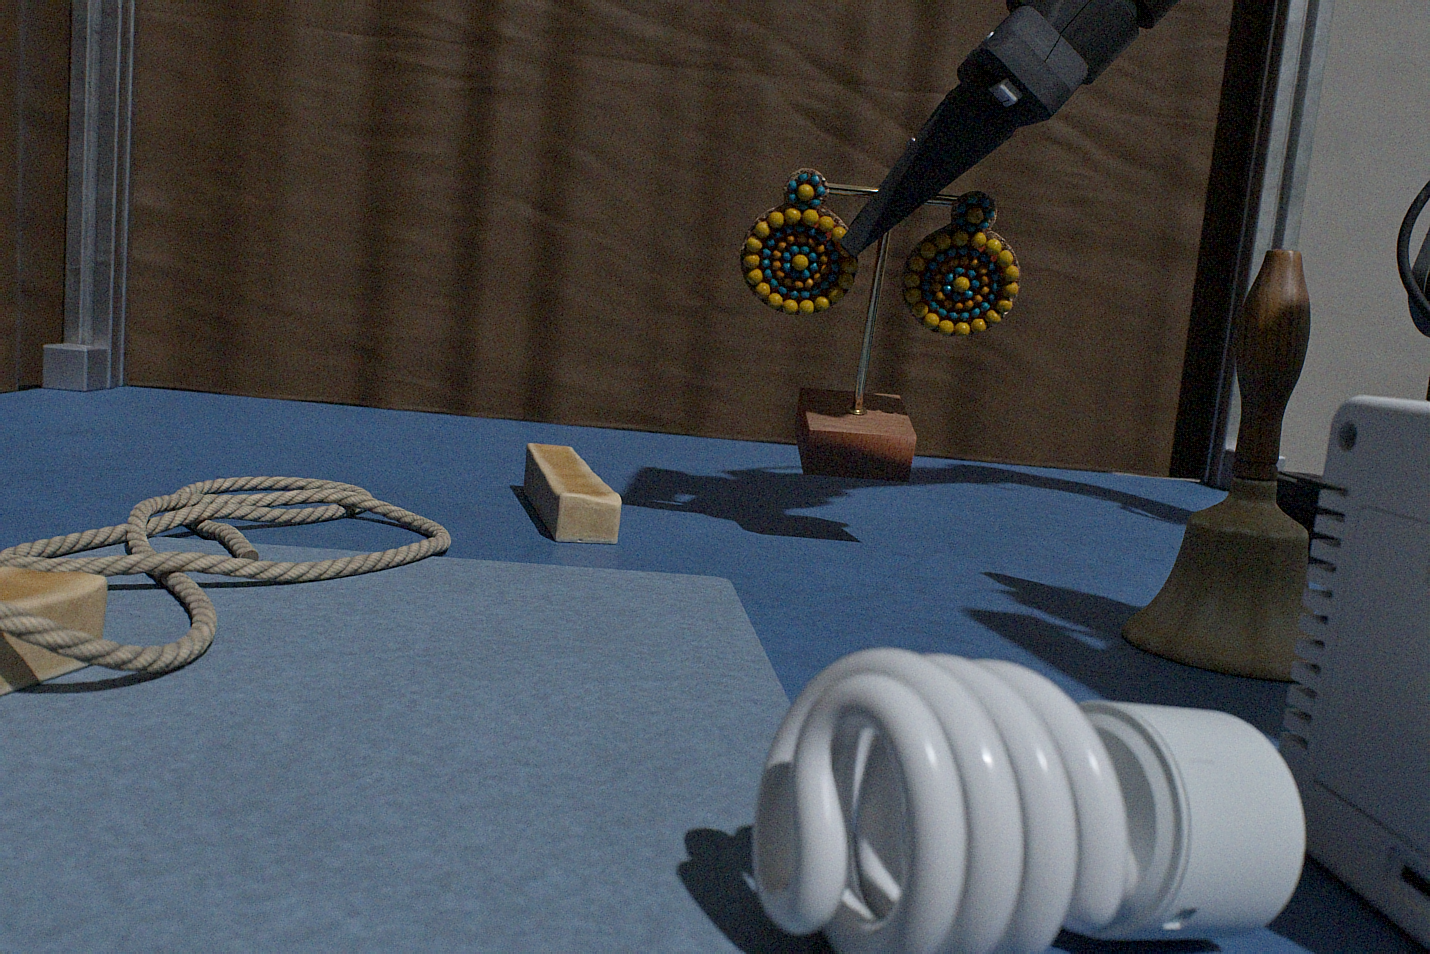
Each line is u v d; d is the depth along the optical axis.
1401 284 1.280
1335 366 1.289
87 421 0.860
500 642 0.407
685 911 0.238
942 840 0.192
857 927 0.215
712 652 0.418
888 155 1.131
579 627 0.434
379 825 0.263
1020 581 0.607
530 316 1.131
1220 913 0.233
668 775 0.306
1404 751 0.264
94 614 0.343
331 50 1.092
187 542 0.507
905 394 1.149
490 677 0.369
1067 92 0.521
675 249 1.129
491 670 0.376
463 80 1.103
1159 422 1.158
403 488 0.707
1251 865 0.231
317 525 0.582
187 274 1.121
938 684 0.210
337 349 1.135
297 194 1.101
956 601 0.548
